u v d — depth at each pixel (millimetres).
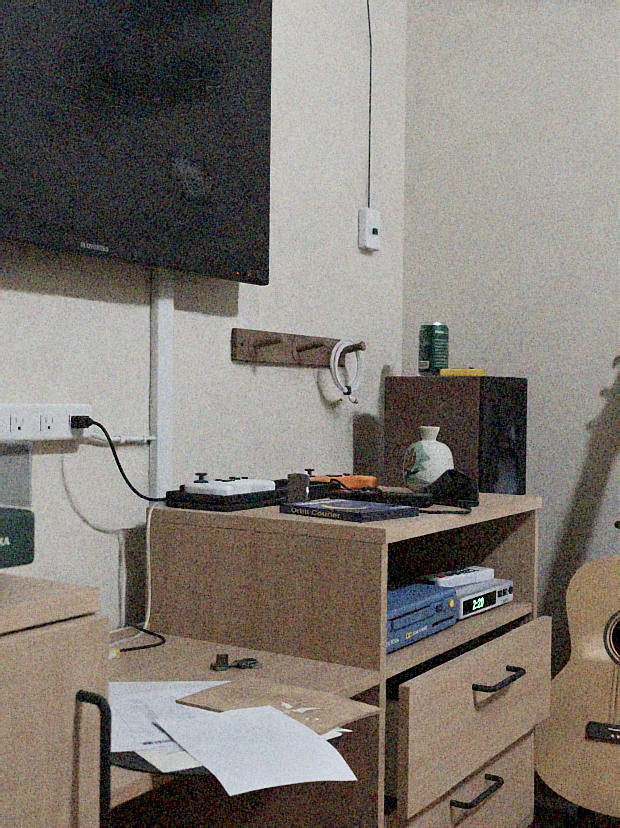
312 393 2191
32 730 887
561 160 2308
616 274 2244
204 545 1617
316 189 2188
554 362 2321
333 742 1139
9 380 1503
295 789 1529
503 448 2145
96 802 954
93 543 1653
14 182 1390
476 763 1651
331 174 2237
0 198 1370
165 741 1130
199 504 1651
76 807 932
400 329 2520
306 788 1519
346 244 2296
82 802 939
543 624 1898
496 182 2391
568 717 2021
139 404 1738
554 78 2315
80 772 936
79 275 1615
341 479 2015
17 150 1393
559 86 2309
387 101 2441
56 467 1583
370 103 2350
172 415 1780
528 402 2354
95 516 1656
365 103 2354
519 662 1801
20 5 1392
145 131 1605
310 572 1511
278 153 2066
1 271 1486
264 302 2036
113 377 1684
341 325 2285
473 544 2022
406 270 2519
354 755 1474
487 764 1780
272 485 1750
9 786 867
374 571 1454
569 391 2303
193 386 1857
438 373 2287
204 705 1251
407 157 2514
